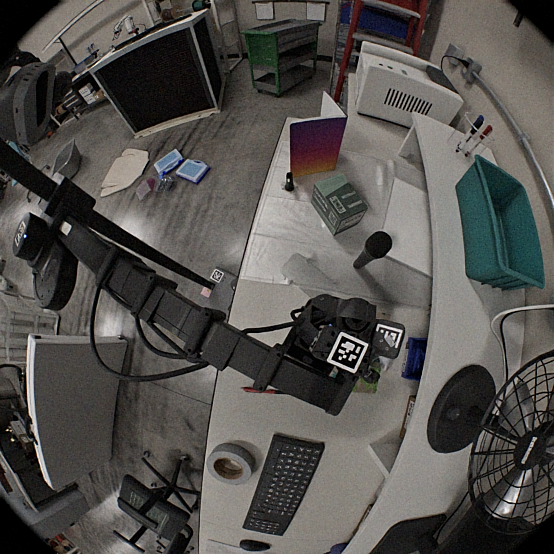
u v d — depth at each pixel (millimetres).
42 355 535
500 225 362
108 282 213
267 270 551
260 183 1459
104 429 976
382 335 294
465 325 321
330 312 236
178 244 1377
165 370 1195
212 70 1386
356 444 444
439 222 368
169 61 985
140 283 211
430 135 428
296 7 1131
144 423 1105
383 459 358
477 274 305
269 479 410
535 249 249
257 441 456
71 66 1131
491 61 229
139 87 1125
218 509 392
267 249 563
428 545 134
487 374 275
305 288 537
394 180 584
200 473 1022
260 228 577
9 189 2063
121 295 209
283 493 396
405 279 535
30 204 1696
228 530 364
